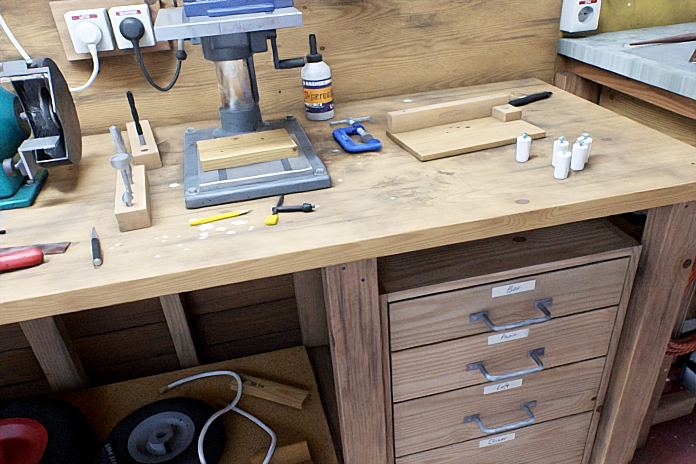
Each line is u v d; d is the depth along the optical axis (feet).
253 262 2.360
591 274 3.139
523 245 3.190
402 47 4.098
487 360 3.305
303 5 3.794
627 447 3.945
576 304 3.236
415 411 3.389
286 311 5.546
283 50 3.914
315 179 2.851
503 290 3.043
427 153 3.108
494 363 3.333
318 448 4.107
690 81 3.213
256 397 4.585
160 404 4.291
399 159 3.172
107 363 5.364
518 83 4.341
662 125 3.927
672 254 3.046
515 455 3.872
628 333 3.418
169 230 2.606
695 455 4.580
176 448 4.007
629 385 3.572
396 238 2.467
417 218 2.555
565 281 3.120
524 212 2.559
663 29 4.367
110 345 5.267
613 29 4.413
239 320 5.469
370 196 2.783
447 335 3.122
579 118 3.569
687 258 3.090
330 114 3.861
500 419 3.625
